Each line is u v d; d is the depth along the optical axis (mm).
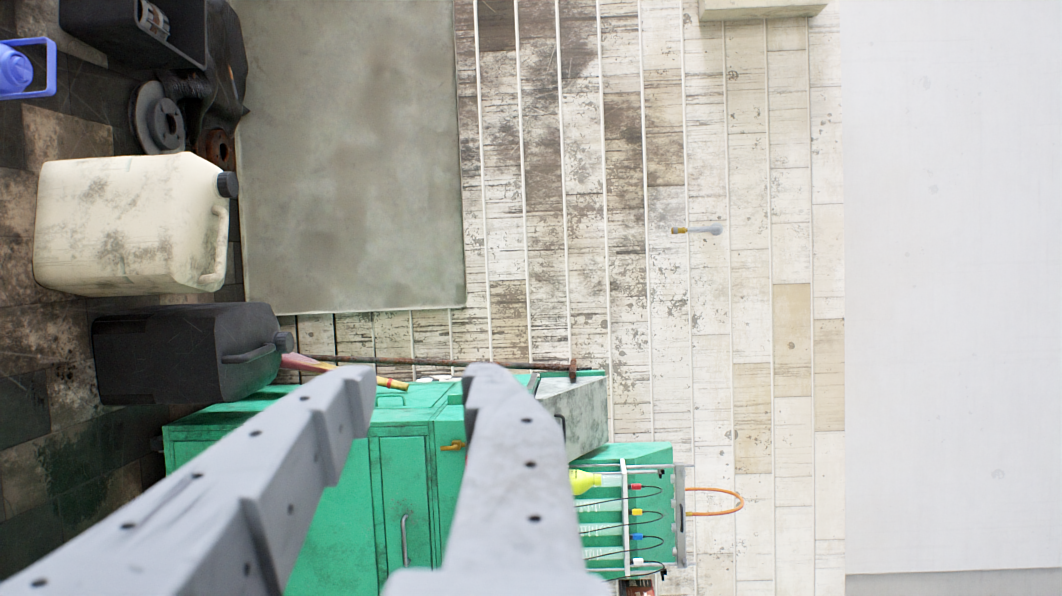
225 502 81
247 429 95
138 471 1844
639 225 2472
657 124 2441
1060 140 2387
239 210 2448
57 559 71
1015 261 2428
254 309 1832
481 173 2489
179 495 82
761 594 2550
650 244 2475
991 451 2483
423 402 2011
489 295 2521
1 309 1417
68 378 1602
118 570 70
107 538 75
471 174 2491
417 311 2540
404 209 2492
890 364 2480
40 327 1522
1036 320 2439
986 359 2459
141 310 1787
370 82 2455
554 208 2484
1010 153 2400
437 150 2481
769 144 2425
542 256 2499
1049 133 2387
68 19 1594
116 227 1497
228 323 1702
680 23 2410
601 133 2454
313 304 2506
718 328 2484
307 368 2125
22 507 1449
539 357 2528
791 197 2435
